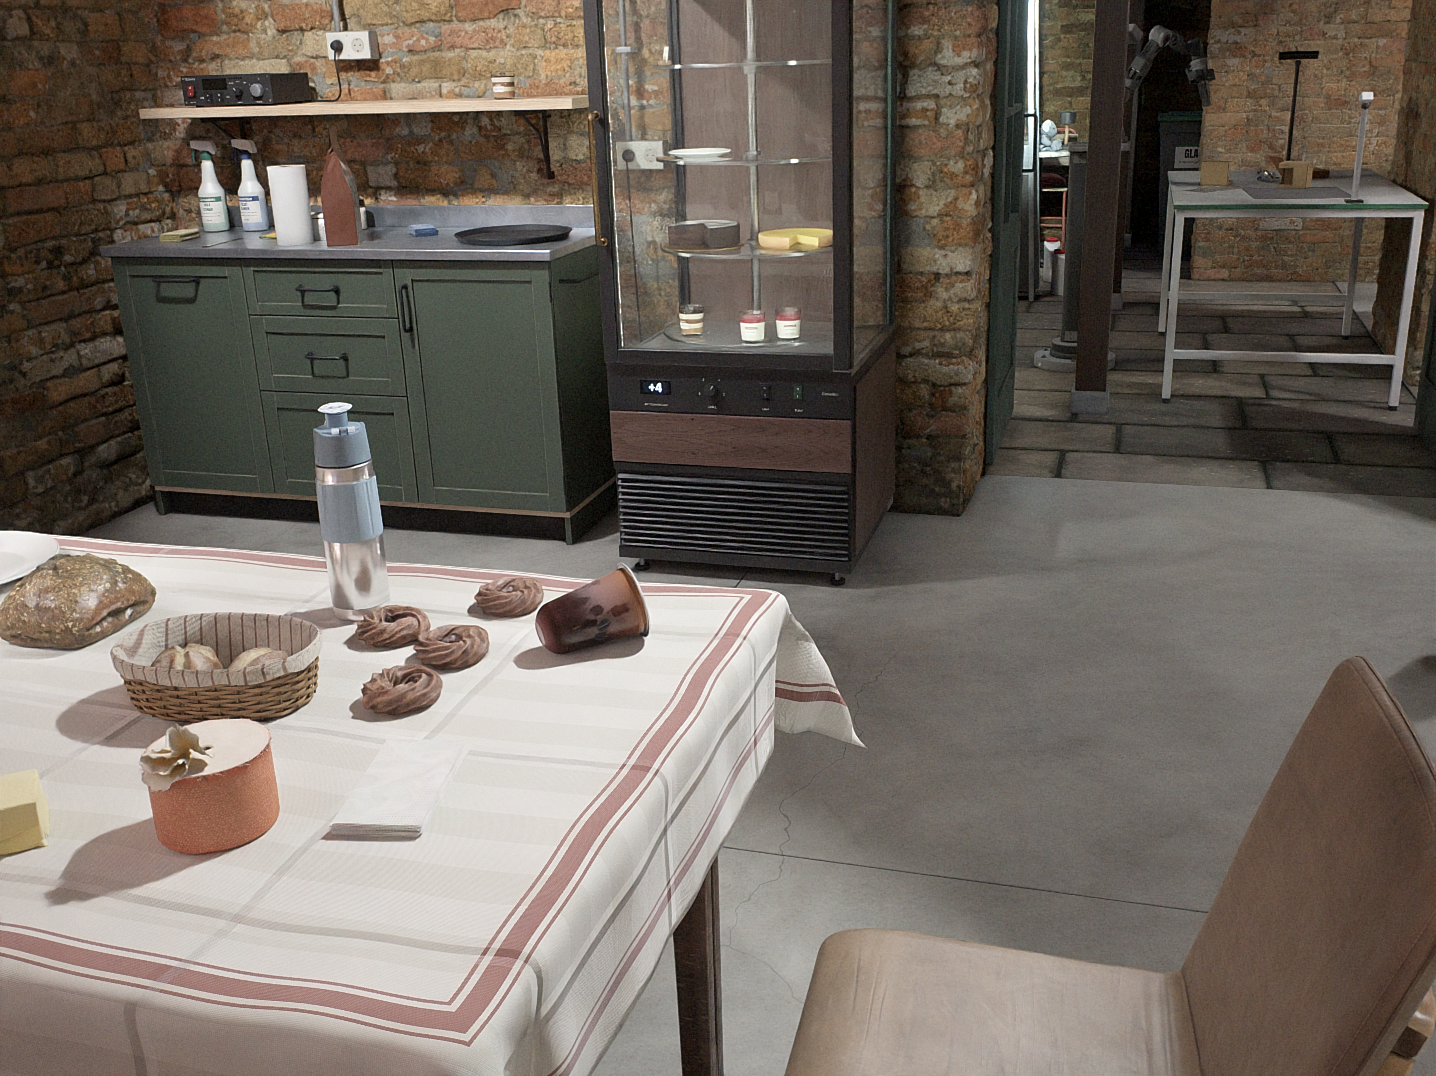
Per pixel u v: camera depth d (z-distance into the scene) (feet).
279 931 3.690
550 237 13.308
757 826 8.737
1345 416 17.503
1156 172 32.130
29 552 6.571
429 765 4.440
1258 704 10.090
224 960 3.574
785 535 12.445
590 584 5.342
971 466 14.437
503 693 5.026
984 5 12.945
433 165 14.800
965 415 14.026
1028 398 18.918
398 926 3.693
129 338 14.501
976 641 11.316
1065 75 32.028
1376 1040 3.314
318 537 14.357
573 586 5.989
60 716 4.968
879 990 4.835
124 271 14.243
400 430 13.916
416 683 4.960
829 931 7.675
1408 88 20.397
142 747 4.719
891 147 13.073
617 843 4.071
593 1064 4.014
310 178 15.257
